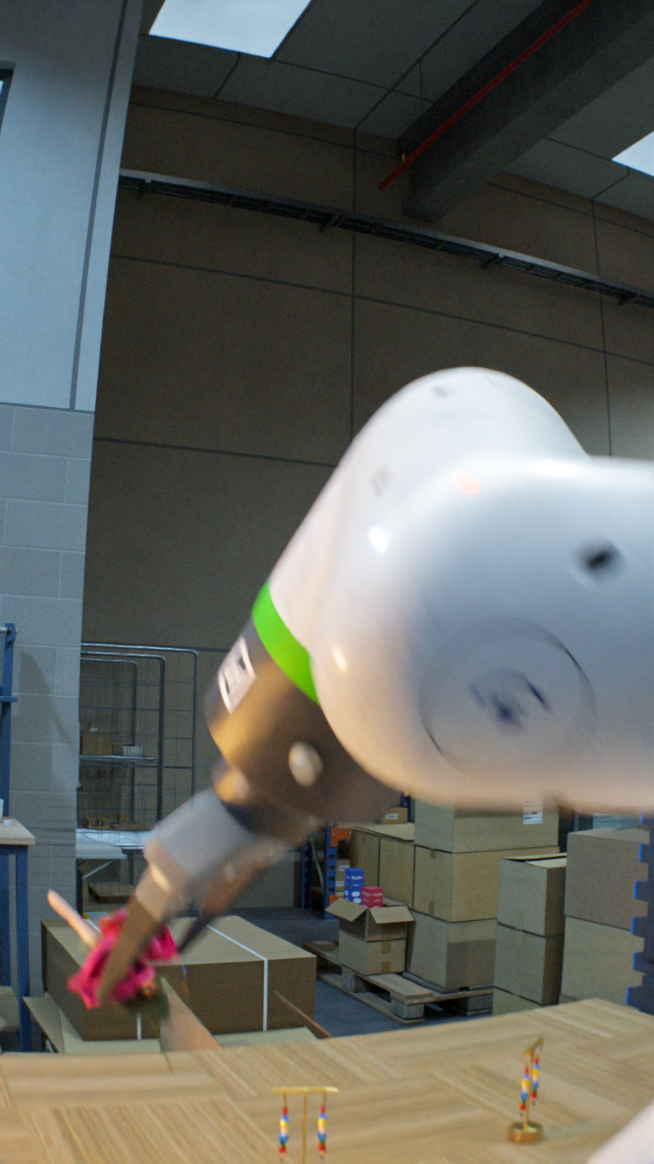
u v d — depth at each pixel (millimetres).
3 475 4189
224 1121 1080
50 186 4386
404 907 4660
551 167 8547
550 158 8388
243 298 7550
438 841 4488
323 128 8001
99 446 7010
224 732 440
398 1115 1111
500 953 3865
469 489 274
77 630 4246
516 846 4511
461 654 257
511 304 8511
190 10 6551
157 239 7332
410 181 8267
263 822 462
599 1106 1103
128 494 7056
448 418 345
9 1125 1000
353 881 4813
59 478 4282
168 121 7467
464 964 4343
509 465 284
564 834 7861
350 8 6398
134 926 472
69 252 4394
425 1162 964
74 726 4196
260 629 434
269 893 7131
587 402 8709
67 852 4122
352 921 4727
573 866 3589
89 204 4452
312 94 7584
